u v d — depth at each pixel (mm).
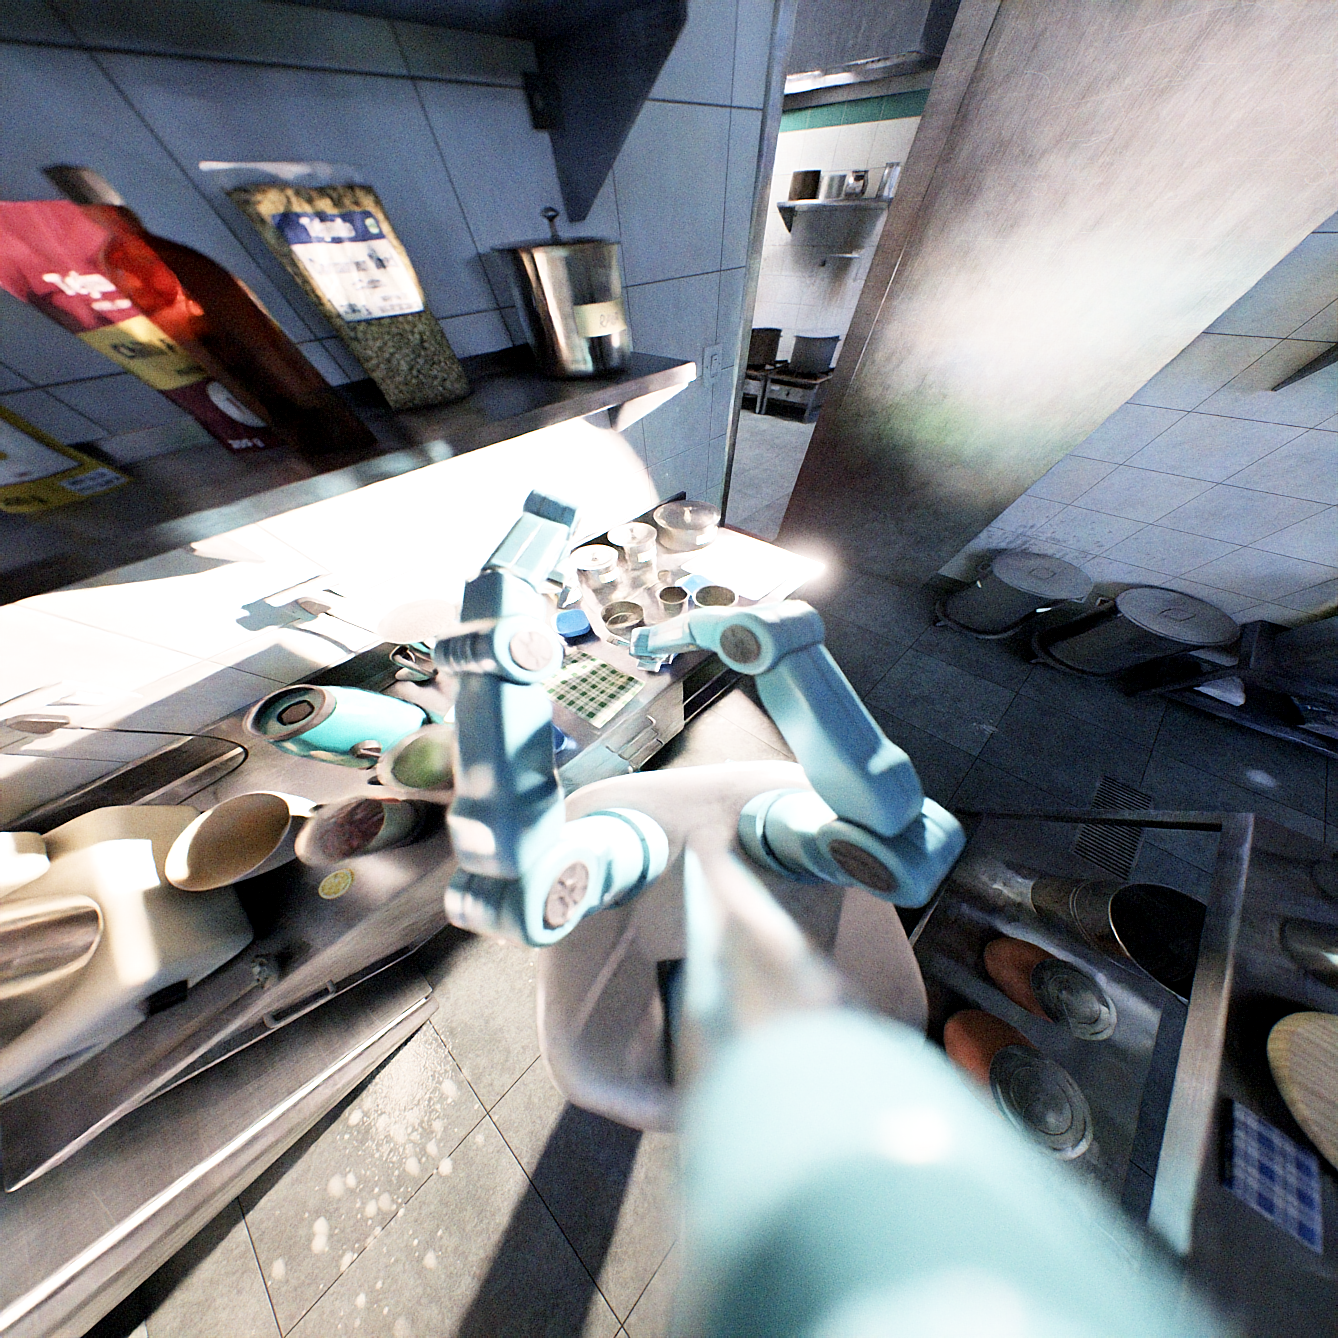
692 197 623
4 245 271
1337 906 563
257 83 329
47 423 375
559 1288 789
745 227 721
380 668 847
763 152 638
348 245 367
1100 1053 866
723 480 1296
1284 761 1438
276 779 709
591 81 404
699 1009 82
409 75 375
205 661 619
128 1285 593
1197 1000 523
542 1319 768
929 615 1988
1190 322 956
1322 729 1349
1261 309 931
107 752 616
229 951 502
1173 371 1081
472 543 805
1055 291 1031
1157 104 771
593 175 471
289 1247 832
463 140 425
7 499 339
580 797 544
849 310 3175
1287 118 719
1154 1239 407
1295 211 782
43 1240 442
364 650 789
